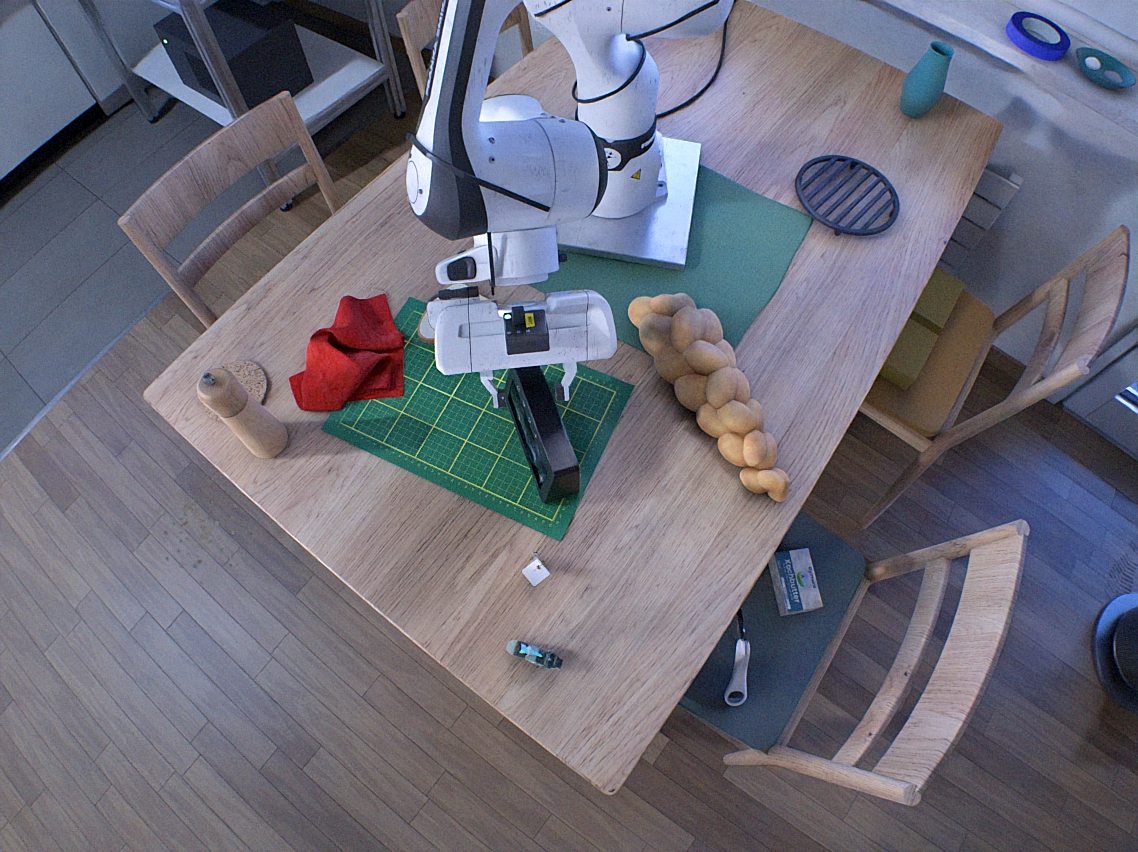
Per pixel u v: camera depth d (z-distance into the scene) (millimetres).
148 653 1436
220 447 850
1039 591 1463
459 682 1414
